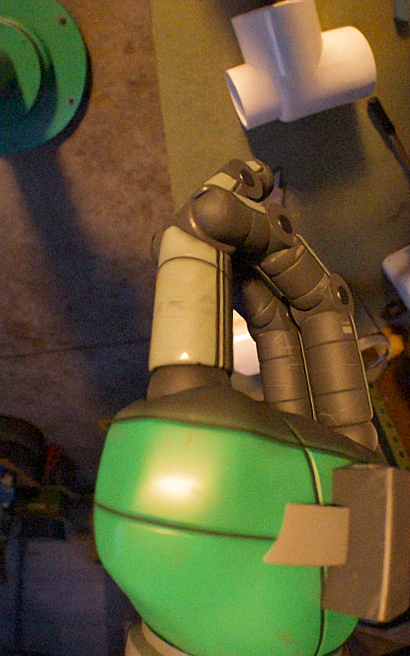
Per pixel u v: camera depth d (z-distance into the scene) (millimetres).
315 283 106
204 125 312
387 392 722
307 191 382
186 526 54
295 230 105
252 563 53
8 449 2125
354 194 390
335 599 52
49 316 1583
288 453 64
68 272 1402
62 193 1130
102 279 1459
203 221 88
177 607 51
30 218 1180
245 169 118
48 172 1061
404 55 262
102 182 1125
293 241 102
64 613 3007
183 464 58
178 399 66
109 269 1423
